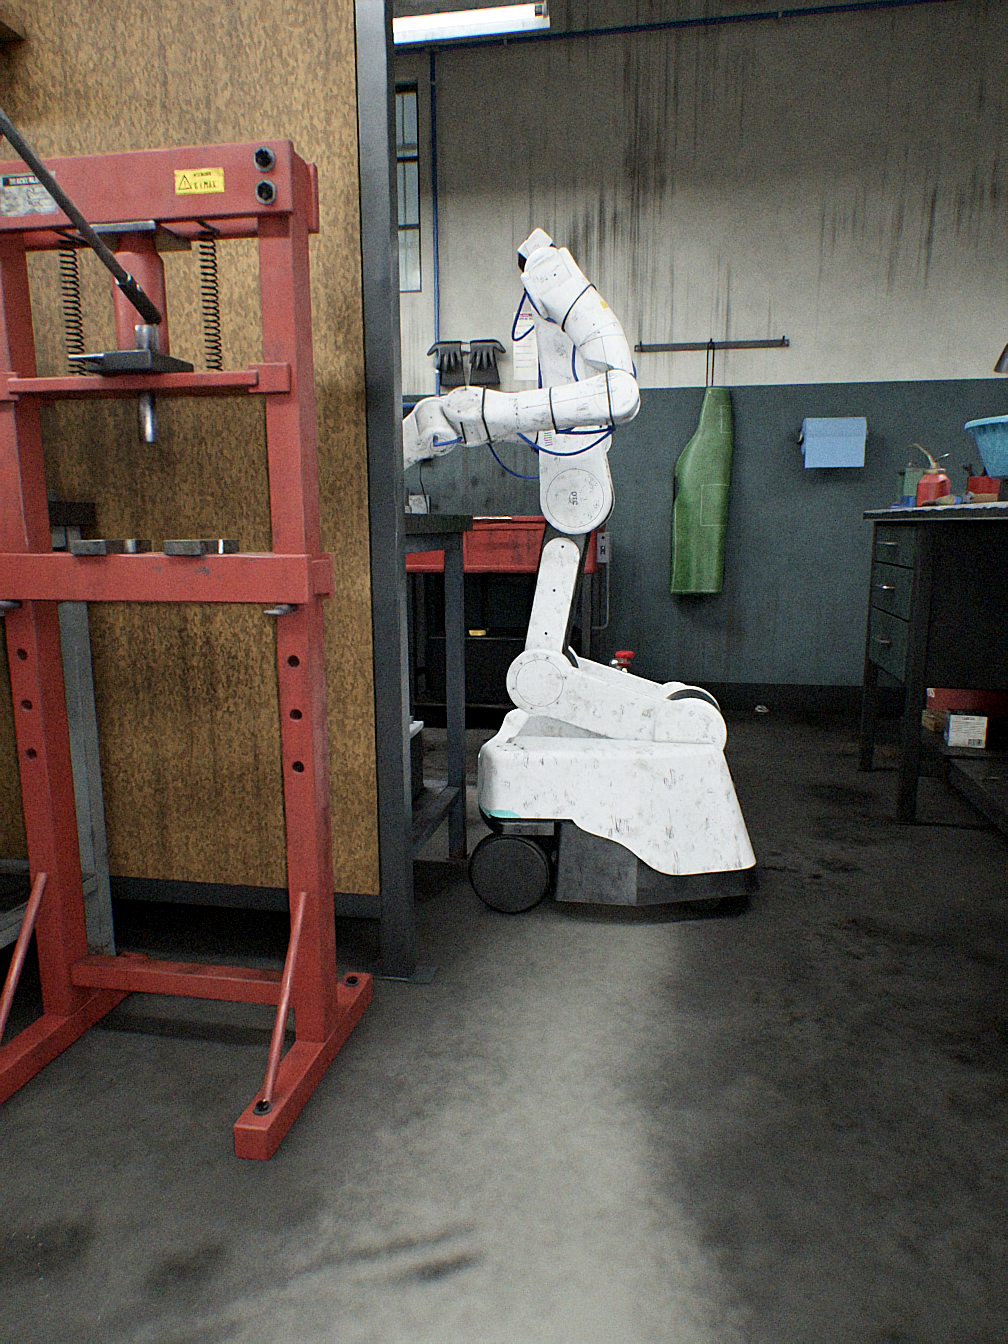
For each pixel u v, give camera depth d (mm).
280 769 1696
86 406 1642
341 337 1538
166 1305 1011
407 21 2708
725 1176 1208
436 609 4231
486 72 3929
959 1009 1619
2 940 1497
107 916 1777
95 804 1730
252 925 1966
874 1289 1029
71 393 1329
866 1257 1074
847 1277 1046
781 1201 1163
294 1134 1293
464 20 2683
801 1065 1454
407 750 1675
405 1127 1307
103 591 1343
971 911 2025
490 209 4022
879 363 3846
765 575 4077
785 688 4146
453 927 1953
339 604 1620
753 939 1893
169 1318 994
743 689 4181
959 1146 1264
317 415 1568
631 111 3852
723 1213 1143
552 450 1969
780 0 3683
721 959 1807
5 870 1752
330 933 1440
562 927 1951
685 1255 1078
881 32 3639
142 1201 1166
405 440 1818
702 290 3922
